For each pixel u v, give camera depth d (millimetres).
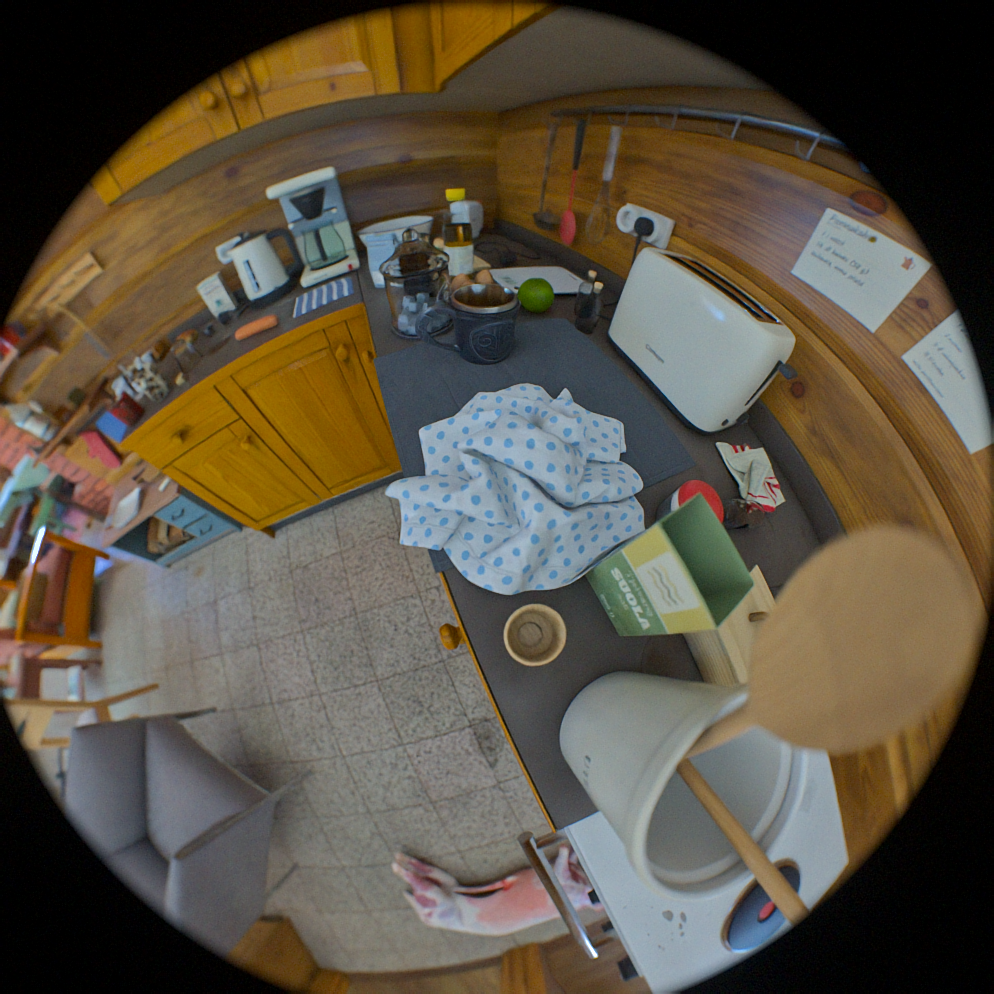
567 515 248
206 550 1217
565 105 251
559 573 276
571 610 264
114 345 444
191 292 527
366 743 893
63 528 1227
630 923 100
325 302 542
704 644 214
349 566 1206
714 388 281
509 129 421
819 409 238
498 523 274
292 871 512
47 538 622
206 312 617
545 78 164
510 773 853
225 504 855
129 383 566
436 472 311
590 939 118
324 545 1244
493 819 757
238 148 223
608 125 241
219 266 520
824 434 242
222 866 241
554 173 438
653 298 294
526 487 261
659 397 385
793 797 56
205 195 302
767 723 52
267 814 481
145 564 1155
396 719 946
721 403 288
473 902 483
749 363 222
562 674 239
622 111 180
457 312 322
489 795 809
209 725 821
